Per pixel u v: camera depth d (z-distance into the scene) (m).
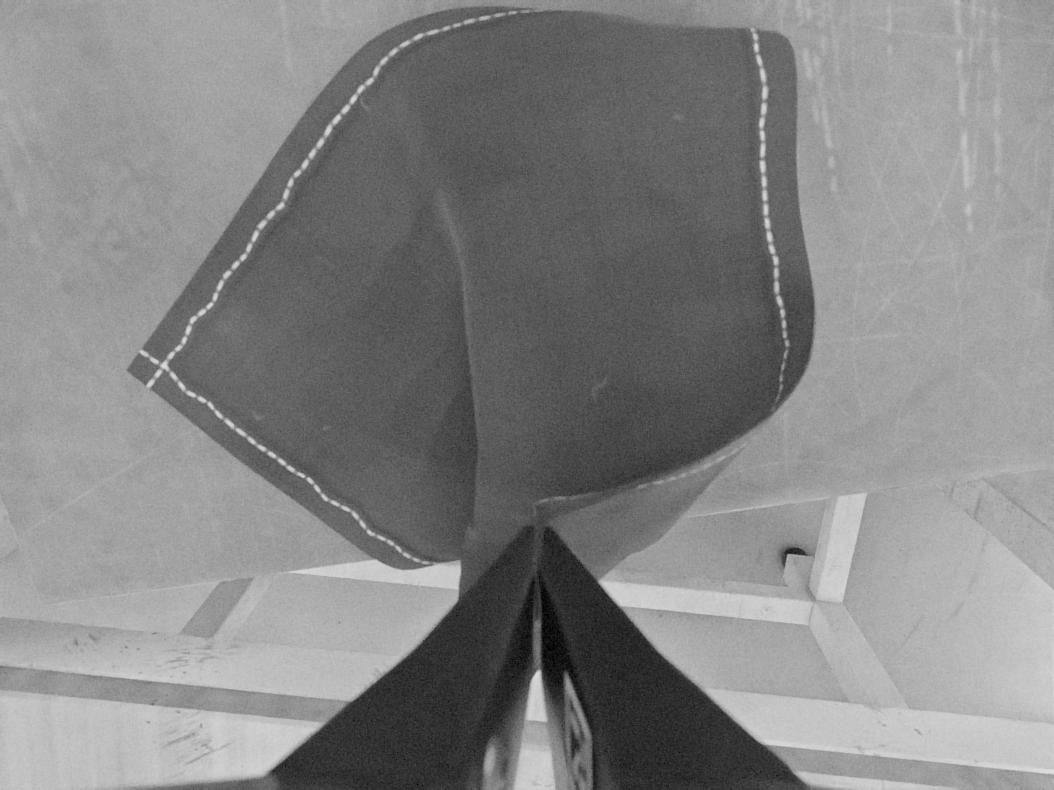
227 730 0.297
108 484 0.199
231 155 0.176
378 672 0.330
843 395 0.186
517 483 0.152
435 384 0.188
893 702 0.769
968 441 0.188
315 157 0.174
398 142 0.167
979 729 0.330
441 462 0.193
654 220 0.159
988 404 0.185
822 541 0.937
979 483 0.621
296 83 0.172
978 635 1.096
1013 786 0.298
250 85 0.172
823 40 0.166
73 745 0.301
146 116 0.175
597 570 0.160
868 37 0.165
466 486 0.194
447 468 0.193
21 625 0.338
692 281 0.164
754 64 0.155
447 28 0.158
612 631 0.092
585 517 0.142
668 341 0.163
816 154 0.172
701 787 0.062
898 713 0.335
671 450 0.164
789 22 0.165
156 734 0.299
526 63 0.152
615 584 0.943
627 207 0.156
